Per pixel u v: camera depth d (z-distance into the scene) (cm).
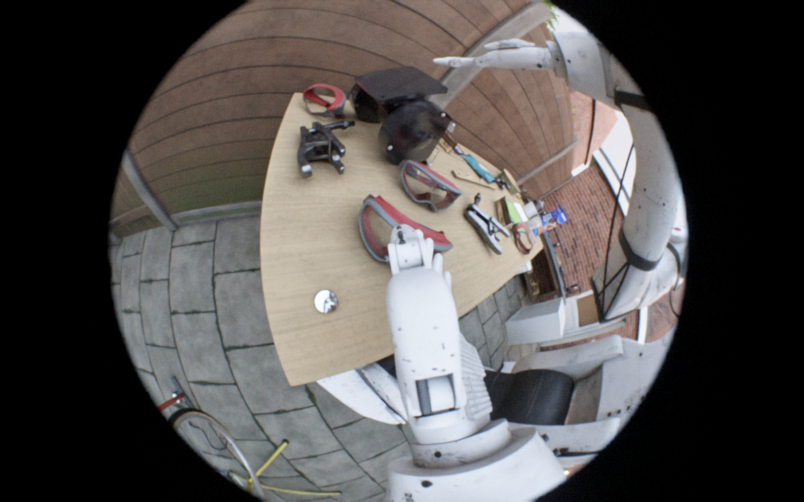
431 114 24.7
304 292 18.4
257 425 31.0
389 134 27.4
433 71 38.5
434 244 22.9
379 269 25.3
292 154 24.4
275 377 56.6
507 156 102.7
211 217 60.8
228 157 40.2
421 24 17.8
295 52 18.5
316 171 25.9
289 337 15.2
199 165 31.3
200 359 30.9
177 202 32.9
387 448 58.6
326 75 31.9
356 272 23.2
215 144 30.4
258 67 16.3
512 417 10.9
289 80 27.6
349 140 33.6
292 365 13.8
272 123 40.1
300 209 22.1
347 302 20.9
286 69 23.0
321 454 38.5
